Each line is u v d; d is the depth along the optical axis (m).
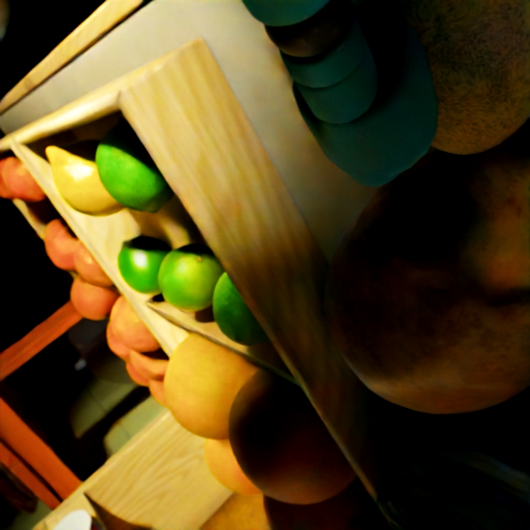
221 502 1.044
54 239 0.711
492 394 0.173
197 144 0.266
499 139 0.128
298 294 0.306
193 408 0.449
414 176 0.157
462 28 0.115
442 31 0.115
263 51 0.235
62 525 0.785
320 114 0.096
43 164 0.498
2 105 0.686
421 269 0.151
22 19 3.065
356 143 0.101
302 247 0.304
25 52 3.093
